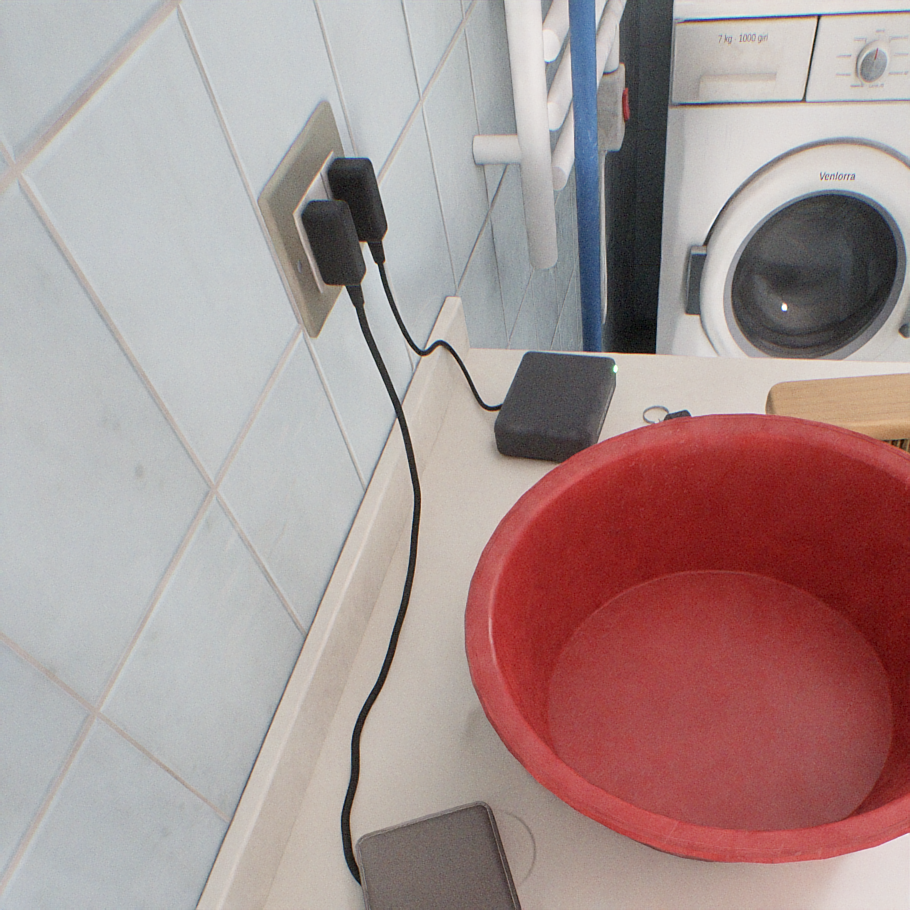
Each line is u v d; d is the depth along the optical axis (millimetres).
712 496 522
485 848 466
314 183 447
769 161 1267
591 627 558
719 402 665
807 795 480
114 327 324
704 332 1550
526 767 385
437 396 664
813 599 551
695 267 1412
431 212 641
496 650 424
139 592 360
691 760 499
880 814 355
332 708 541
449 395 694
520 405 633
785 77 1162
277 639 488
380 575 594
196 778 422
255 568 453
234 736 454
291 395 466
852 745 494
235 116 382
